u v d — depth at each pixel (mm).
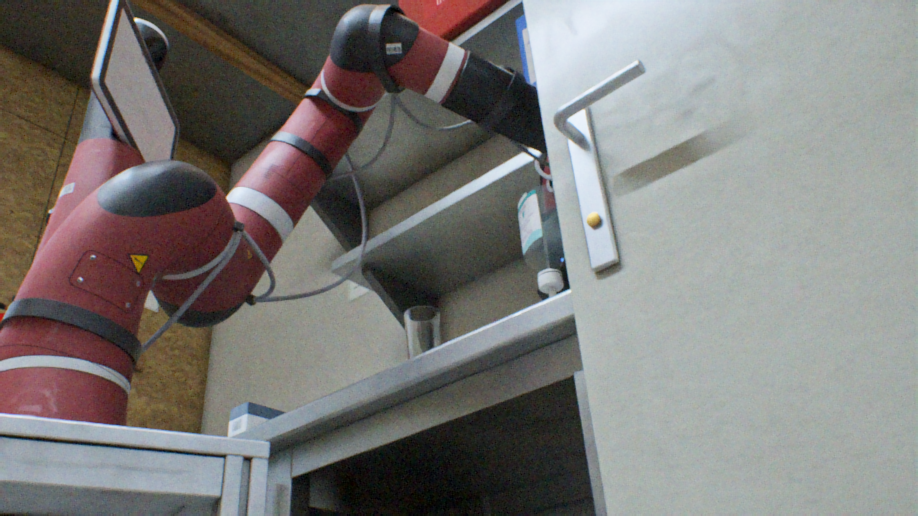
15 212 2187
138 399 2249
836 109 728
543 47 1044
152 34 1049
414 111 1870
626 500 720
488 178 1513
